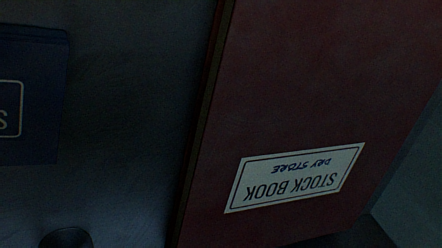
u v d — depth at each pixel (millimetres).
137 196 308
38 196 269
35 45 189
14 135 214
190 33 239
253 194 328
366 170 378
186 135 289
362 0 246
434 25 287
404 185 608
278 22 231
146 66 241
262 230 370
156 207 325
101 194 292
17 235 284
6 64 189
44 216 283
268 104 270
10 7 190
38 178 260
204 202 309
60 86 207
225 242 357
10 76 193
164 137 282
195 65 254
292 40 244
